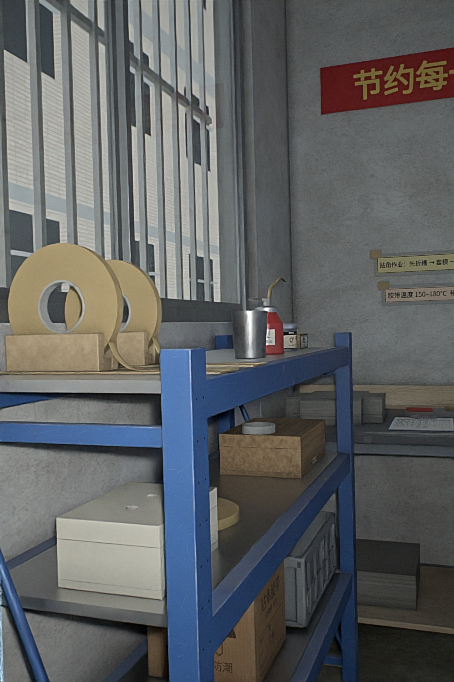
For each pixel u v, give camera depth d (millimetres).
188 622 783
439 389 2750
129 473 1500
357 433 2205
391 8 2793
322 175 2910
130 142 1634
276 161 2755
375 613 2301
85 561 931
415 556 2502
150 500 1025
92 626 1341
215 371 922
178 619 787
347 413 1865
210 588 819
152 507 985
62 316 1320
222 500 1324
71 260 1017
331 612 1626
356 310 2880
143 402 1571
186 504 779
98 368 984
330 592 1748
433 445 2109
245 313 1318
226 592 913
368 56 2830
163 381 784
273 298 2676
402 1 2777
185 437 777
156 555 894
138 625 1529
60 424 852
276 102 2771
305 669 1360
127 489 1100
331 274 2910
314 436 1724
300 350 1692
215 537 1091
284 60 2911
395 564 2425
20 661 1123
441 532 2791
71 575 939
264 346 1340
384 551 2565
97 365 984
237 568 1003
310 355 1408
